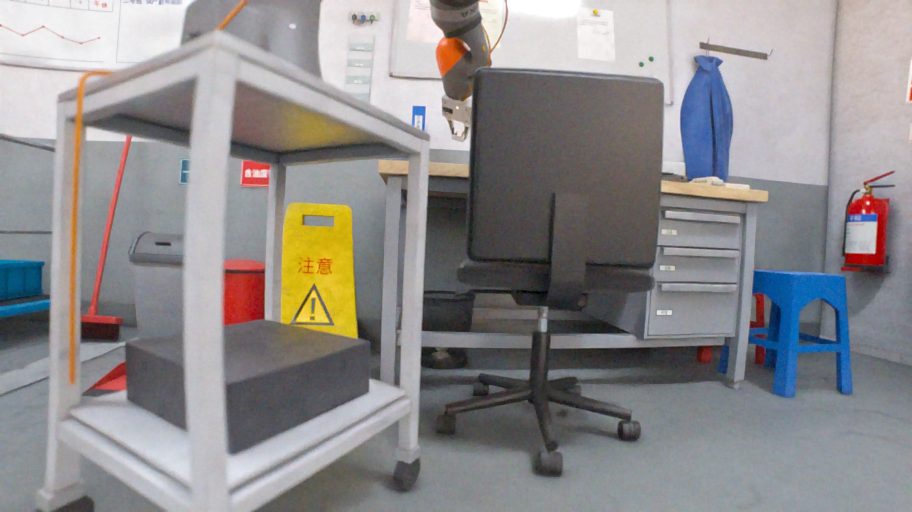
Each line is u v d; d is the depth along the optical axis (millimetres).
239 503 421
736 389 1385
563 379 1246
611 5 2014
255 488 445
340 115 560
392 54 1931
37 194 1825
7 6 1797
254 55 419
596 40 2010
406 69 1944
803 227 2133
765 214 2112
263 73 434
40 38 1809
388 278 1287
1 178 1812
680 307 1379
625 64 2024
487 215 865
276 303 954
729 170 2089
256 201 1912
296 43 618
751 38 2090
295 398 585
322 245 1268
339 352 677
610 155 834
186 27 566
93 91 503
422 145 772
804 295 1323
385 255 1286
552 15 1991
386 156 817
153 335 1615
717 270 1388
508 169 852
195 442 387
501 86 836
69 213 554
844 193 2049
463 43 1170
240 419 494
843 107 2068
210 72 377
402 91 1954
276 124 685
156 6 1847
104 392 1086
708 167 1969
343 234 1291
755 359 1717
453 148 1977
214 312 396
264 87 438
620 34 2020
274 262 945
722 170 1916
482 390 1323
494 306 2004
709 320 1390
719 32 2074
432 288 1981
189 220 386
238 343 666
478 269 932
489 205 863
